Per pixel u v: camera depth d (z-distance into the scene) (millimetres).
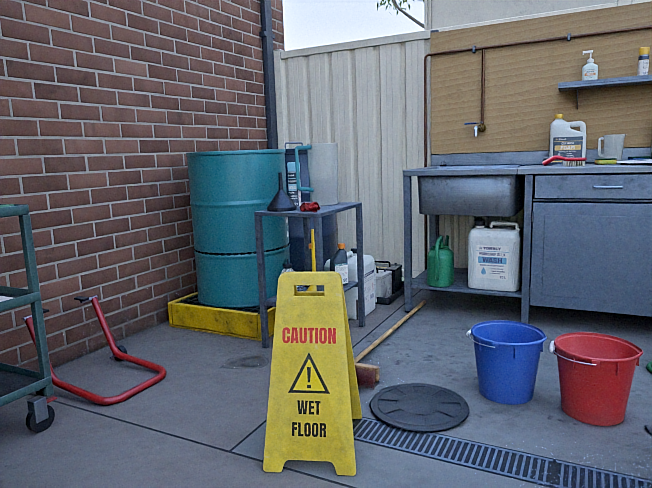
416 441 1785
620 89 2992
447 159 3519
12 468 1715
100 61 2697
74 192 2597
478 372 2093
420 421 1885
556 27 3089
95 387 2307
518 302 3326
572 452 1686
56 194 2510
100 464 1719
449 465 1642
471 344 2646
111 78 2765
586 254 2679
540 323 2919
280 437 1646
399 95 3716
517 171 2762
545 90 3172
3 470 1705
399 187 3822
